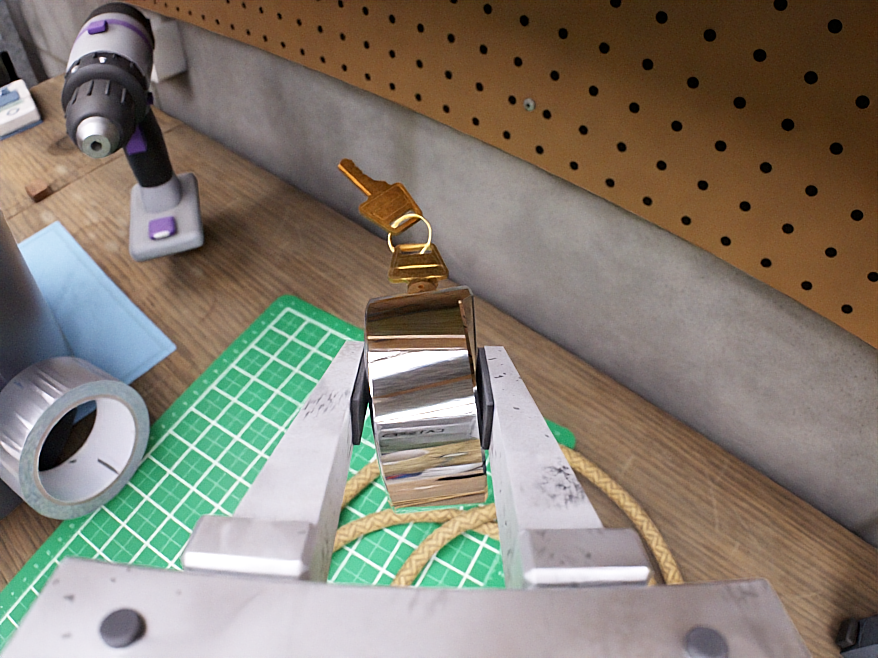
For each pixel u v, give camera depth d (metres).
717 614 0.070
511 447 0.119
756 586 0.074
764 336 0.351
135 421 0.367
